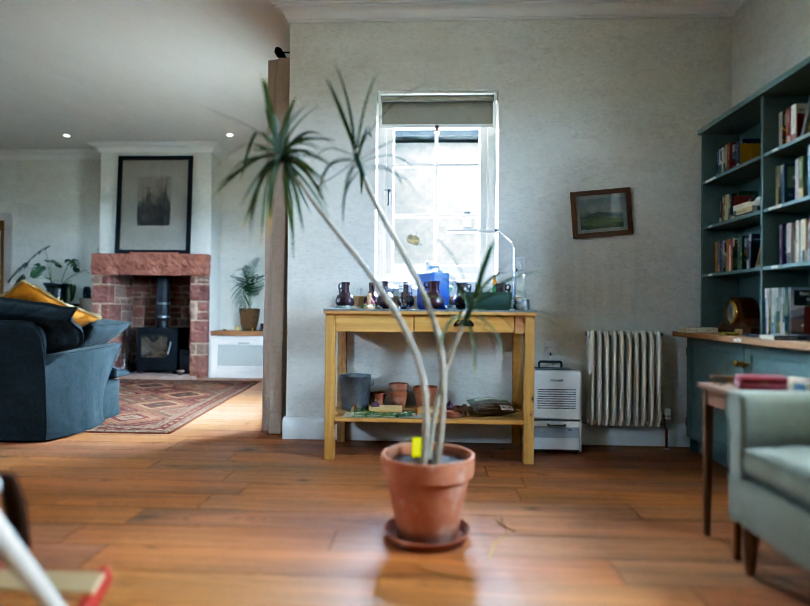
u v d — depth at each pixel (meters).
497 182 3.794
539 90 3.750
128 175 7.065
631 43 3.724
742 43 3.567
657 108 3.713
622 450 3.559
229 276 7.352
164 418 4.414
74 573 1.486
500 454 3.434
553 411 3.469
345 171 3.806
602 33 3.733
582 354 3.725
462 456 2.265
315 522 2.317
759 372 2.787
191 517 2.360
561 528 2.277
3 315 3.533
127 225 7.030
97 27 4.115
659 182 3.710
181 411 4.716
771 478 1.696
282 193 3.927
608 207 3.706
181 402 5.160
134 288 7.532
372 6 3.732
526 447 3.219
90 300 7.236
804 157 2.679
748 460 1.817
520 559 1.991
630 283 3.714
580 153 3.734
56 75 4.980
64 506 2.476
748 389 2.018
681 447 3.652
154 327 7.252
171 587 1.770
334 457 3.301
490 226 3.918
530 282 3.744
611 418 3.591
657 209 3.709
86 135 6.723
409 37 3.792
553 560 1.985
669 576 1.873
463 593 1.749
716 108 3.696
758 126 3.333
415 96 3.828
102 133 6.639
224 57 4.591
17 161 7.493
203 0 3.740
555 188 3.740
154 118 6.094
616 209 3.704
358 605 1.673
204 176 7.039
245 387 6.166
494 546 2.090
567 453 3.472
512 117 3.757
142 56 4.586
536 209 3.745
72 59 4.653
